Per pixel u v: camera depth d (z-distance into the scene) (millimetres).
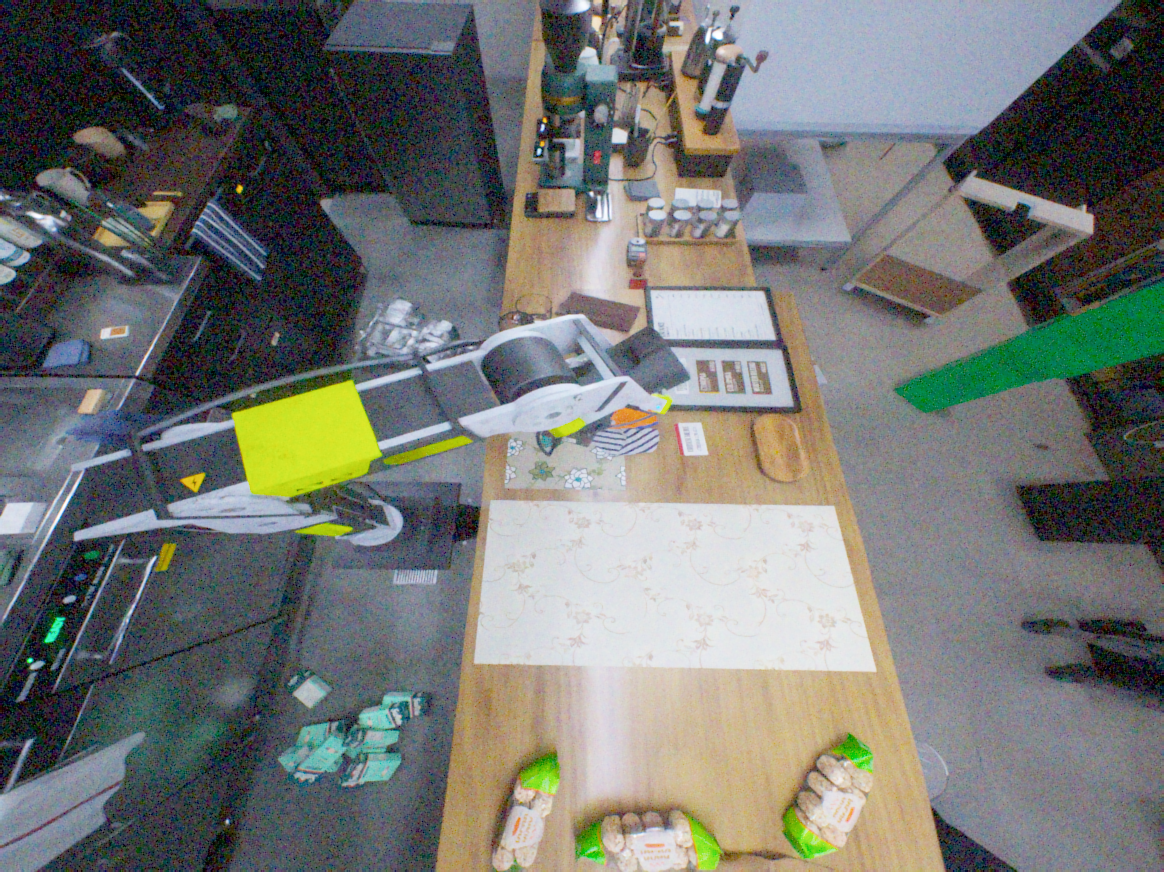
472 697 523
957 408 1741
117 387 829
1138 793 1202
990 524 1533
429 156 1770
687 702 521
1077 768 1226
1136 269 1615
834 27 1059
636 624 557
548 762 478
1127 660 1265
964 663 1342
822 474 649
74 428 758
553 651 543
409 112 1580
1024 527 1529
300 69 1667
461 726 510
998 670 1334
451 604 1417
